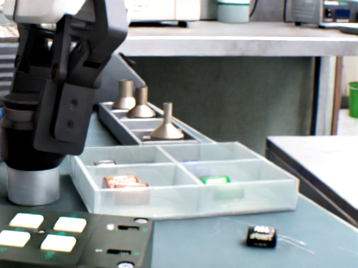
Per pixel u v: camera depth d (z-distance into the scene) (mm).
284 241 325
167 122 499
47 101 369
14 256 257
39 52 427
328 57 1744
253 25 1563
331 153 838
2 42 681
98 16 339
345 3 1463
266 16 1742
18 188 393
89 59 348
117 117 604
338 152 842
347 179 718
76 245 267
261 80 1804
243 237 334
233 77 1793
